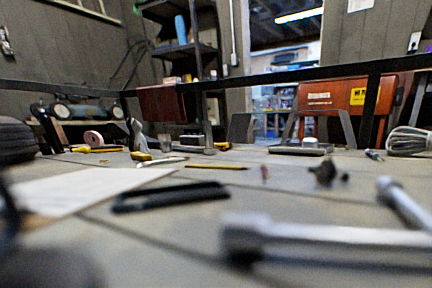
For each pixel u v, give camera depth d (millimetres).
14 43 2517
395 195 270
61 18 2794
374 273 167
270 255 192
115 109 2885
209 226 246
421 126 2173
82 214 286
